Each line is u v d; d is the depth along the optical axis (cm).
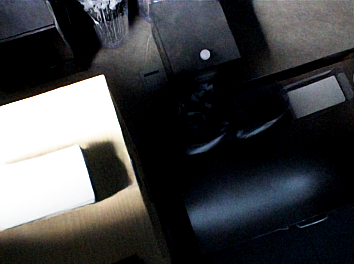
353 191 127.8
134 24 138.0
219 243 124.1
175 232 212.6
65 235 66.8
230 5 139.8
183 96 132.8
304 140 131.1
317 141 131.0
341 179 128.5
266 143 130.8
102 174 68.9
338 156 130.1
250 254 210.6
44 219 67.3
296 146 130.6
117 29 126.7
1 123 70.7
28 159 69.4
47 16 99.9
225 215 125.9
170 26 118.5
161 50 125.6
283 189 127.7
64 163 63.2
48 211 61.7
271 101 133.7
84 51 135.8
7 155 69.5
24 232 66.8
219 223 125.4
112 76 134.0
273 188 127.8
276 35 137.6
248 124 132.0
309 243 212.0
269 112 132.9
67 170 63.0
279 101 133.8
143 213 67.6
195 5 120.0
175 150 130.0
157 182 218.0
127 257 65.5
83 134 70.4
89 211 67.6
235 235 124.6
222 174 128.5
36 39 136.5
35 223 67.2
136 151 127.0
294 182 128.2
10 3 96.3
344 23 138.7
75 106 71.4
